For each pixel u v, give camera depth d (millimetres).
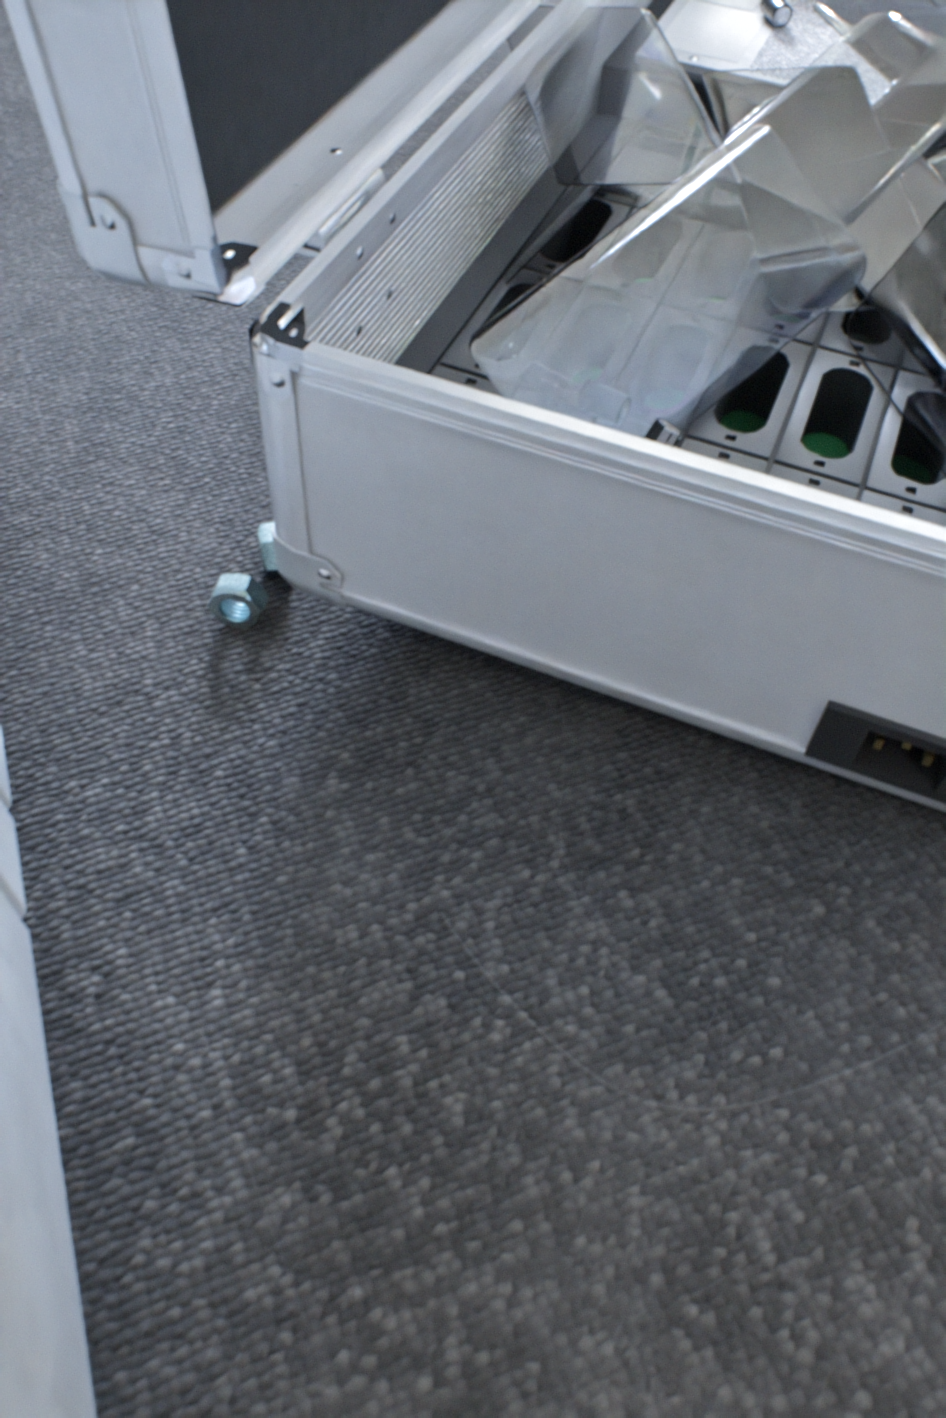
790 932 316
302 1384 250
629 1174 276
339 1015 306
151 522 443
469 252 438
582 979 310
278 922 325
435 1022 304
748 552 288
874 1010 301
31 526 444
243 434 478
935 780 323
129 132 270
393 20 386
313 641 397
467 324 416
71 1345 238
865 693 308
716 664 322
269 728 372
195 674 390
